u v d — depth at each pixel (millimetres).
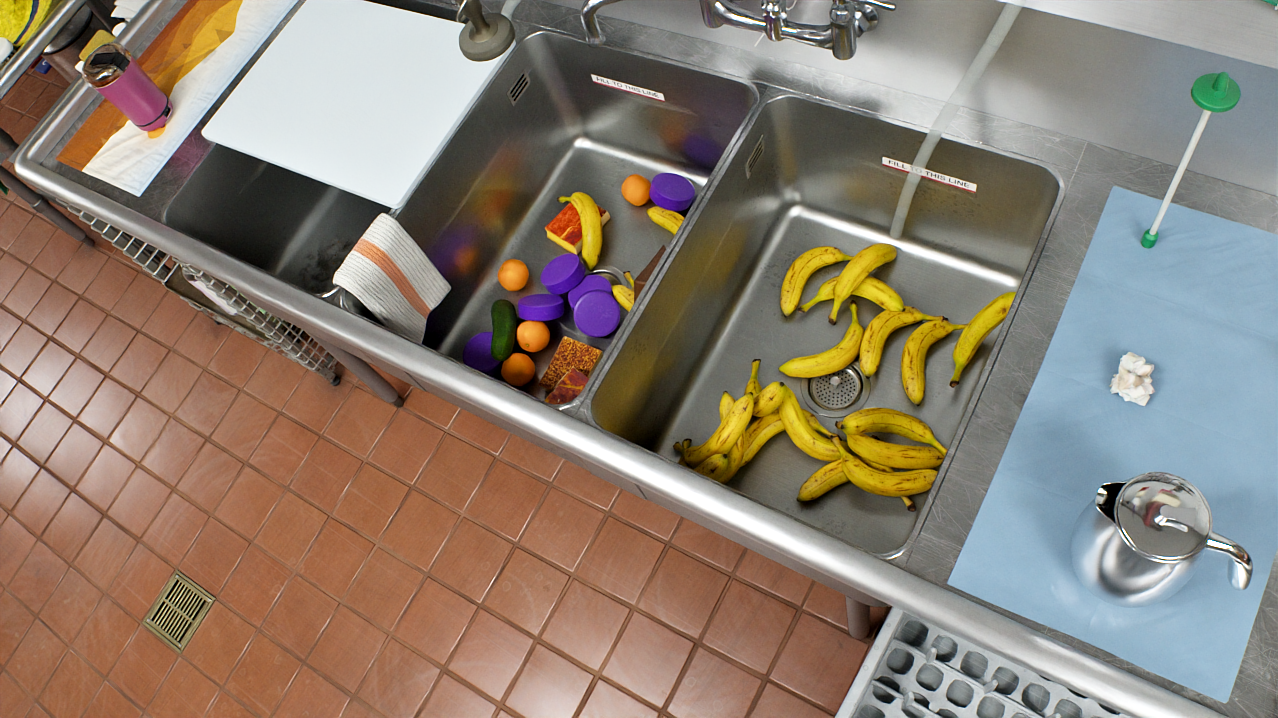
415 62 1623
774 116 1450
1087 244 1193
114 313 2781
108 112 1801
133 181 1687
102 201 1634
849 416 1400
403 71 1620
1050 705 1061
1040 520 1057
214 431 2493
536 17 1619
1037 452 1091
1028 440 1100
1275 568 973
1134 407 1086
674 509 1440
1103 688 936
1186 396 1076
